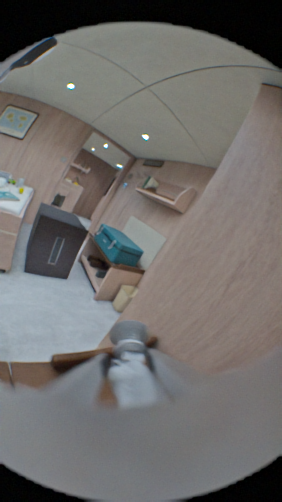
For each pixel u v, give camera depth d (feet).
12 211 2.670
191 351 0.823
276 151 0.533
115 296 5.478
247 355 0.573
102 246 5.226
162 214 5.534
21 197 3.616
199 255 0.940
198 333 0.827
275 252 0.588
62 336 3.062
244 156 0.743
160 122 3.239
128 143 6.064
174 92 1.692
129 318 1.262
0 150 3.555
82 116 4.401
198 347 0.800
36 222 3.722
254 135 0.649
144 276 5.566
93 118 4.408
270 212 0.621
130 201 7.151
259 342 0.549
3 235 2.716
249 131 0.677
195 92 1.426
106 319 4.528
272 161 0.576
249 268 0.693
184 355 0.847
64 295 4.333
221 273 0.813
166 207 5.457
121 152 7.926
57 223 3.762
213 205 0.916
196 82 1.115
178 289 1.002
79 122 4.879
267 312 0.565
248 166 0.725
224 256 0.817
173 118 2.758
